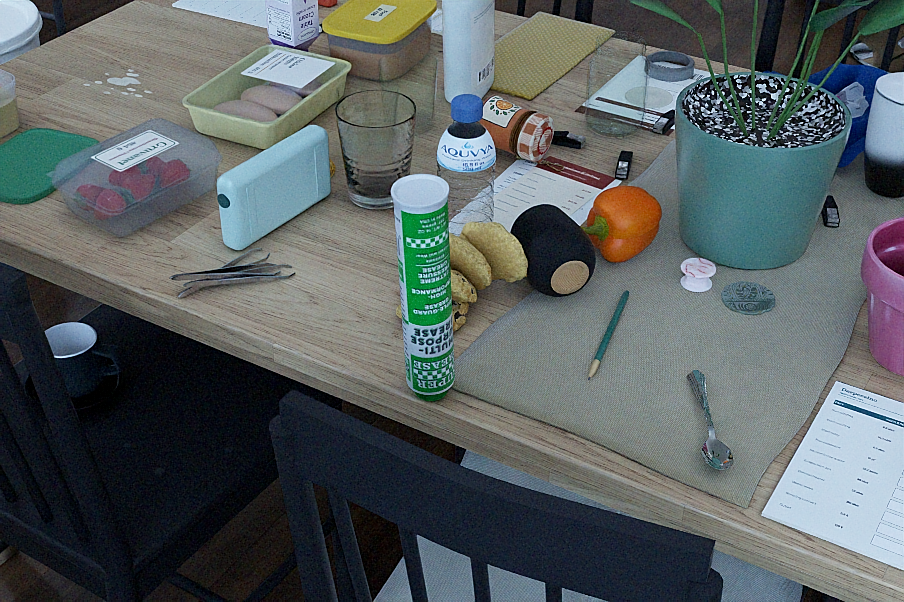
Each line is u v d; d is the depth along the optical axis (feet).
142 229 4.991
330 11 6.764
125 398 5.663
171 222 5.034
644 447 3.947
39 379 4.155
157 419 5.548
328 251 4.866
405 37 6.154
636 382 4.212
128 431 5.483
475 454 5.091
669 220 5.037
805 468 3.863
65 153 5.441
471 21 5.605
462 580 4.723
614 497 4.177
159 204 5.146
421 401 4.143
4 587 6.728
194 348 5.962
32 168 5.335
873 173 5.129
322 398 5.667
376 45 6.077
